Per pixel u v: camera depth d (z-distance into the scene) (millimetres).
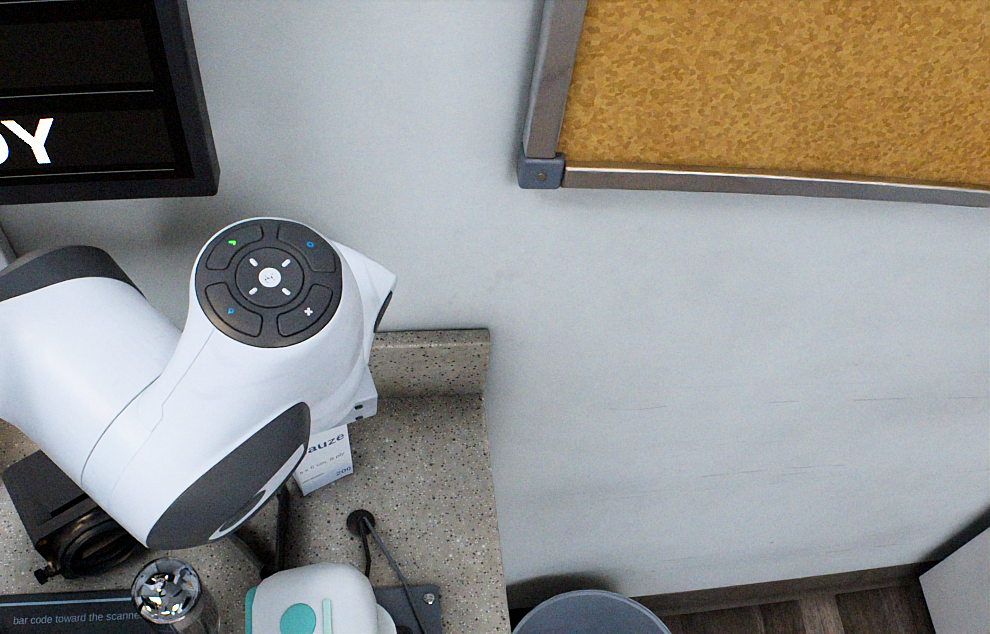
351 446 796
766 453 1153
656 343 866
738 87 571
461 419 836
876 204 729
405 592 733
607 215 685
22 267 373
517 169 612
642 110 575
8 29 361
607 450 1060
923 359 996
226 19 463
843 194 677
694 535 1389
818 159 647
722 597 1740
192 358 374
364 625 529
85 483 387
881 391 1051
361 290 539
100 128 428
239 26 470
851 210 731
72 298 382
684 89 565
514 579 1427
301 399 427
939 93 602
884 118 618
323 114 542
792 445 1145
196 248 625
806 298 841
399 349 761
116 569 687
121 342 387
